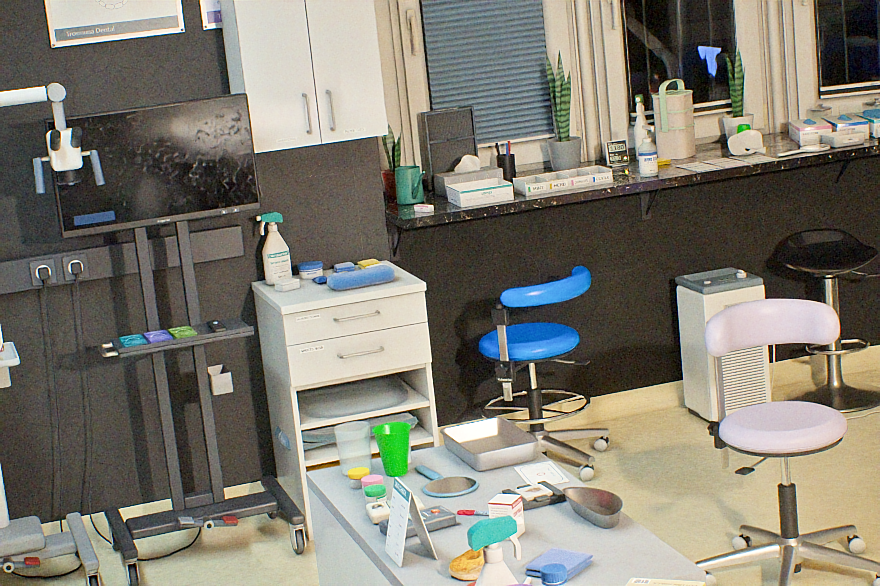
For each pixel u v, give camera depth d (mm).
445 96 6865
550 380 7018
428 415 6177
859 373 7389
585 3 6978
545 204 6379
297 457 6043
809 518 5814
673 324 7144
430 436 6162
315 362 5954
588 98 7049
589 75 7033
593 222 6956
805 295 7308
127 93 6074
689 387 7014
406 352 6050
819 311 5212
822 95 7317
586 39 7002
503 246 6856
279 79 5955
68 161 5393
